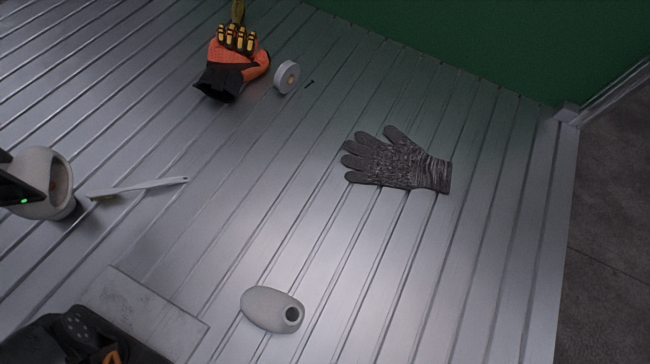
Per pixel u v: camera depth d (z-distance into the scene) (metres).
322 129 0.678
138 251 0.518
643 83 0.617
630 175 1.828
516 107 0.788
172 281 0.502
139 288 0.475
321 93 0.733
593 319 1.405
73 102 0.653
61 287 0.482
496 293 0.546
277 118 0.695
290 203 0.587
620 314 1.429
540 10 0.634
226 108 0.693
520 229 0.611
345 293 0.520
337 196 0.604
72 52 0.710
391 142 0.680
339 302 0.513
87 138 0.609
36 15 0.753
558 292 0.559
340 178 0.624
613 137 1.961
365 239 0.569
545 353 0.508
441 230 0.593
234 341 0.471
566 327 1.376
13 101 0.632
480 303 0.535
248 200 0.582
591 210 1.683
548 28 0.653
